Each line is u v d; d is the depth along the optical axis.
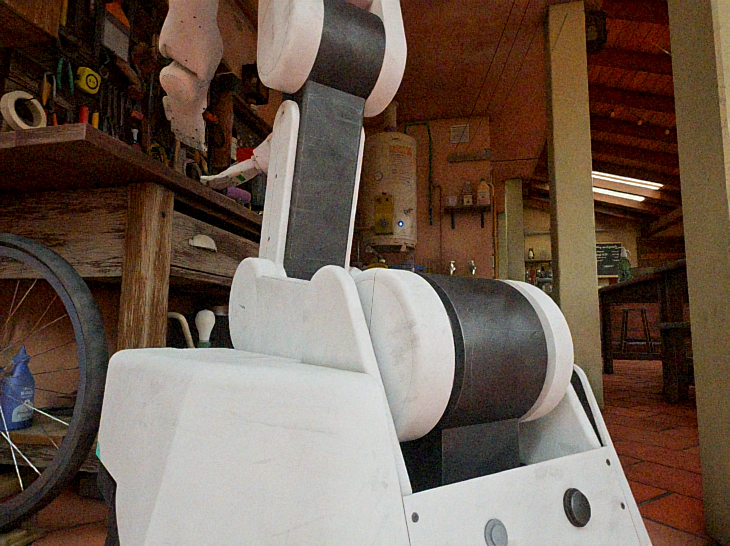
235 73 2.546
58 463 0.824
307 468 0.327
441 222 3.859
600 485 0.419
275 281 0.603
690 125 0.956
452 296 0.393
